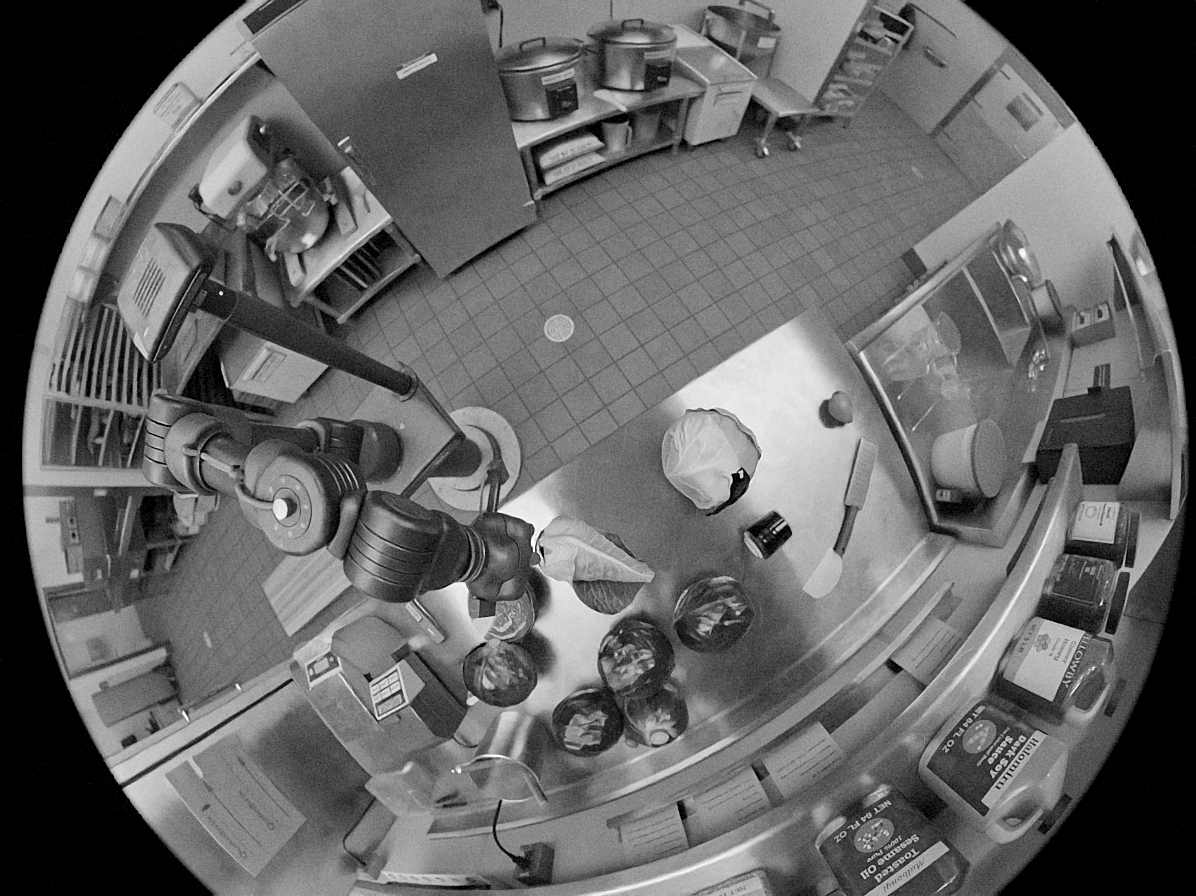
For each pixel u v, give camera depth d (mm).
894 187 1727
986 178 1480
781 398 770
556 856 501
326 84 355
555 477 765
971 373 1015
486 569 348
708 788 525
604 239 1691
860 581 757
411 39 378
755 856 203
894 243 1705
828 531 761
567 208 1698
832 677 650
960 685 208
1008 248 716
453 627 754
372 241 1484
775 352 774
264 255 1109
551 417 1662
